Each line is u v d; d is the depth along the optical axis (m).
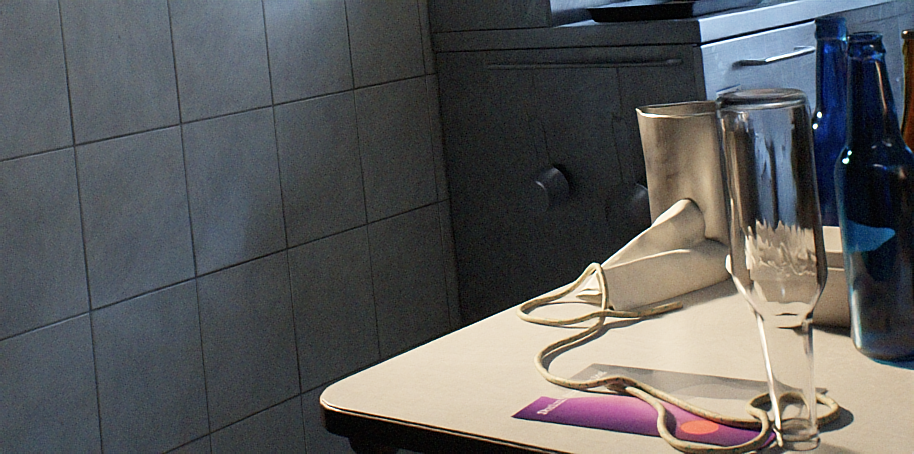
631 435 0.942
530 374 1.090
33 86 2.122
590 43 2.550
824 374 1.033
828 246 1.207
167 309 2.286
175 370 2.293
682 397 1.005
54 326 2.131
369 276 2.636
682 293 1.281
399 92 2.724
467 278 2.796
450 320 2.802
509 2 2.661
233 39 2.416
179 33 2.330
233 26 2.418
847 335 1.121
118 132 2.231
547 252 2.662
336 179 2.584
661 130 1.372
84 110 2.186
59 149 2.152
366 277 2.630
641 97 2.495
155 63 2.291
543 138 2.643
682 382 1.037
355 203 2.618
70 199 2.160
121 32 2.245
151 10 2.291
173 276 2.298
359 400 1.069
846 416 0.946
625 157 2.528
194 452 2.315
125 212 2.234
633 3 2.718
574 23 2.633
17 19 2.108
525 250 2.695
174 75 2.318
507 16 2.667
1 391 2.063
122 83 2.241
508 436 0.961
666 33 2.445
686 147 1.359
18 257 2.091
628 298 1.254
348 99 2.618
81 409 2.160
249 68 2.440
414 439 1.008
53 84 2.148
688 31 2.417
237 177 2.408
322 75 2.571
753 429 0.932
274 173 2.471
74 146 2.172
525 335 1.197
